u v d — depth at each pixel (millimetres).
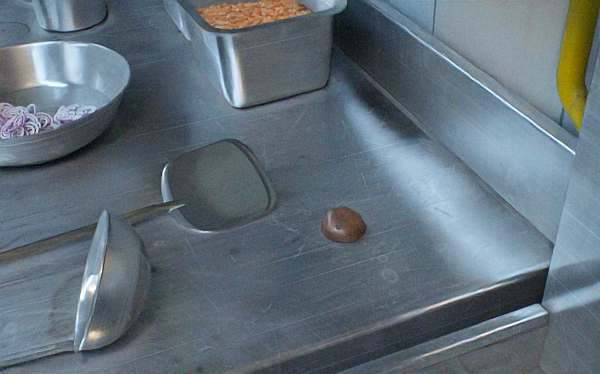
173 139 726
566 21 487
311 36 747
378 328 508
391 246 576
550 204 558
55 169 689
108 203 640
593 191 443
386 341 519
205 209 620
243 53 723
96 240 530
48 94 795
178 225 610
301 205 626
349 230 578
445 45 675
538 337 530
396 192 637
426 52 682
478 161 642
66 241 579
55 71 798
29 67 794
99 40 940
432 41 683
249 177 636
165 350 495
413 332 526
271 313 520
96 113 657
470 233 586
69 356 494
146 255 486
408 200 626
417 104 726
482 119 619
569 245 480
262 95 763
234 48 717
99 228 523
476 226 593
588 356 490
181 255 577
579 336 494
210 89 814
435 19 709
